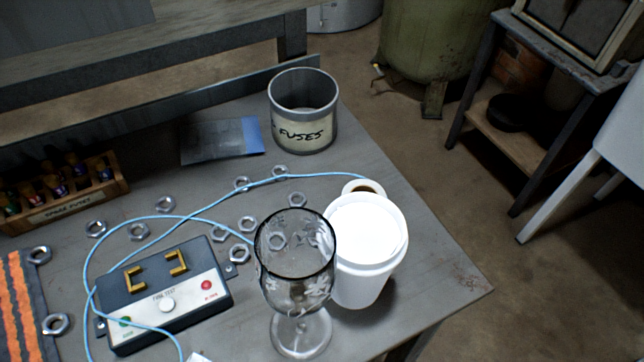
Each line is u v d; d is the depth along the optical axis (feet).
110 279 1.549
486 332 4.405
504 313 4.534
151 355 1.486
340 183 1.969
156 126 2.163
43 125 6.044
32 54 1.691
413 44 5.603
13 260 1.678
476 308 4.560
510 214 5.262
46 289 1.623
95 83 1.966
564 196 4.201
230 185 1.946
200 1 1.860
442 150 5.945
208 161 2.030
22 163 1.970
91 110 6.254
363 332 1.553
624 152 3.420
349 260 1.253
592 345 4.352
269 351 1.504
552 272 4.842
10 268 1.657
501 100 5.380
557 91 5.228
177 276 1.563
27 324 1.527
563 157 4.936
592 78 3.750
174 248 1.632
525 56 6.240
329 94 2.090
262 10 2.035
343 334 1.547
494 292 4.676
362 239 1.338
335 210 1.412
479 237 5.099
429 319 1.589
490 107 5.369
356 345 1.524
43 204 1.741
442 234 1.816
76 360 1.470
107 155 1.909
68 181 1.814
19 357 1.459
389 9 5.673
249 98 2.309
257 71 2.244
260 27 2.169
